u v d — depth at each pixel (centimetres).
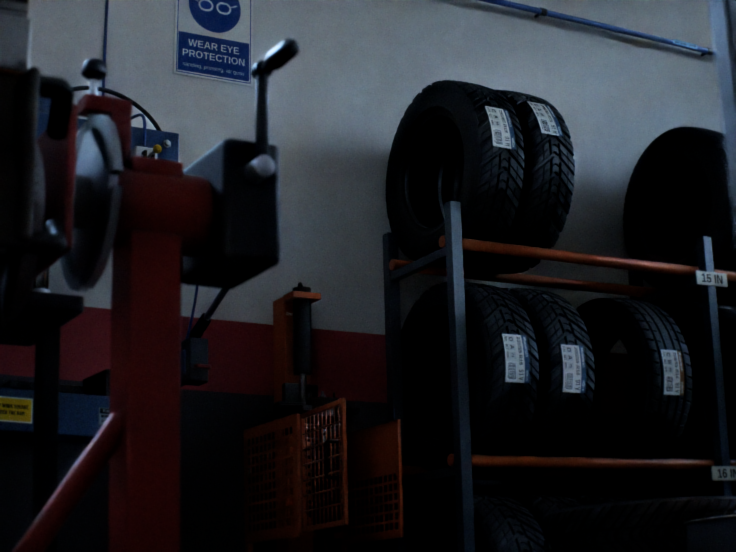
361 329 487.9
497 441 434.8
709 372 488.8
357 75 519.2
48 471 199.0
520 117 471.5
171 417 168.3
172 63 482.7
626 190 567.3
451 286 444.1
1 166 158.6
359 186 505.1
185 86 482.6
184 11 490.7
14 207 156.1
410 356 474.2
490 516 425.4
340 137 507.4
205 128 481.6
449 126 505.9
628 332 472.6
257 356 465.3
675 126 592.0
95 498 423.2
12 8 170.7
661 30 605.4
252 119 491.8
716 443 479.8
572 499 453.1
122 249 174.9
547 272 535.0
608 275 549.4
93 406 390.4
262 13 506.9
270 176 179.4
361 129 512.9
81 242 173.8
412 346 473.9
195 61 486.9
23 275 158.9
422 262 462.7
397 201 494.8
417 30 539.2
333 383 476.2
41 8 464.2
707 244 502.4
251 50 499.5
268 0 509.9
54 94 163.0
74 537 416.0
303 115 502.5
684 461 473.0
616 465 458.4
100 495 424.3
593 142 566.2
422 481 443.5
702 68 611.1
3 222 154.9
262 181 178.7
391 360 470.5
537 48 566.5
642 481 511.3
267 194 178.5
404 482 453.0
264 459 455.2
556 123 474.2
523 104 475.4
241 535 443.0
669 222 553.4
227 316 464.4
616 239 557.0
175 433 167.9
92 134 175.8
